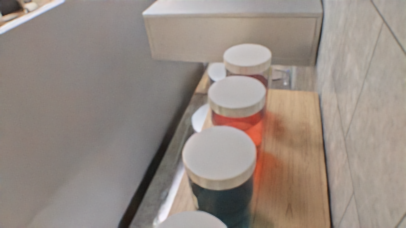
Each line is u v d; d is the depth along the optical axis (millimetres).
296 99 556
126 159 1247
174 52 768
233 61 445
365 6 298
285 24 636
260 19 644
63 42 822
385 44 230
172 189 1232
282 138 475
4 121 661
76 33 871
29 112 728
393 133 199
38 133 762
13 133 687
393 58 211
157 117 1541
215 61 750
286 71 1743
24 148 722
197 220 233
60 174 856
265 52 458
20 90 696
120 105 1160
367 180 242
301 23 624
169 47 762
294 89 1456
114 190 1170
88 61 939
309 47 654
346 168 314
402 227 172
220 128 321
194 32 712
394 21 216
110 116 1096
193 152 296
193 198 315
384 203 202
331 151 403
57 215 858
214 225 227
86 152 970
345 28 385
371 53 264
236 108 349
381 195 209
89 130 976
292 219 357
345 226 294
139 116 1334
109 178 1126
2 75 647
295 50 669
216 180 266
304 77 945
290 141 467
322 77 552
